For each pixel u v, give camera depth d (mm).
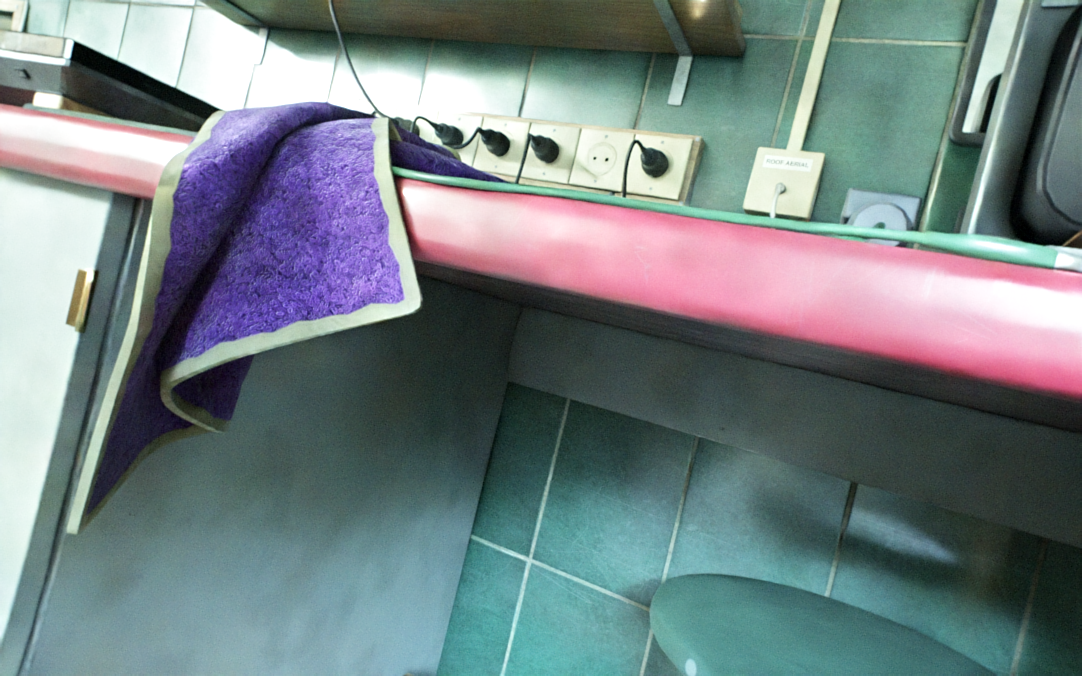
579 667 1014
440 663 1104
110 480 344
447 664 1099
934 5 901
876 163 912
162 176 323
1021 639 813
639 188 999
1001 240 252
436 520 981
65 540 508
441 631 1074
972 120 798
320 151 360
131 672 585
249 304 342
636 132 1017
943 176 880
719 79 1002
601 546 1015
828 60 946
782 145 960
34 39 632
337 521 782
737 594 628
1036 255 248
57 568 508
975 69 801
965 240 256
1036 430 794
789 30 970
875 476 853
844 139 929
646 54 1050
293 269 345
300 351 670
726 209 982
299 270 345
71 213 500
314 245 347
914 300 254
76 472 506
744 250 280
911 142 898
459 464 1003
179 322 348
